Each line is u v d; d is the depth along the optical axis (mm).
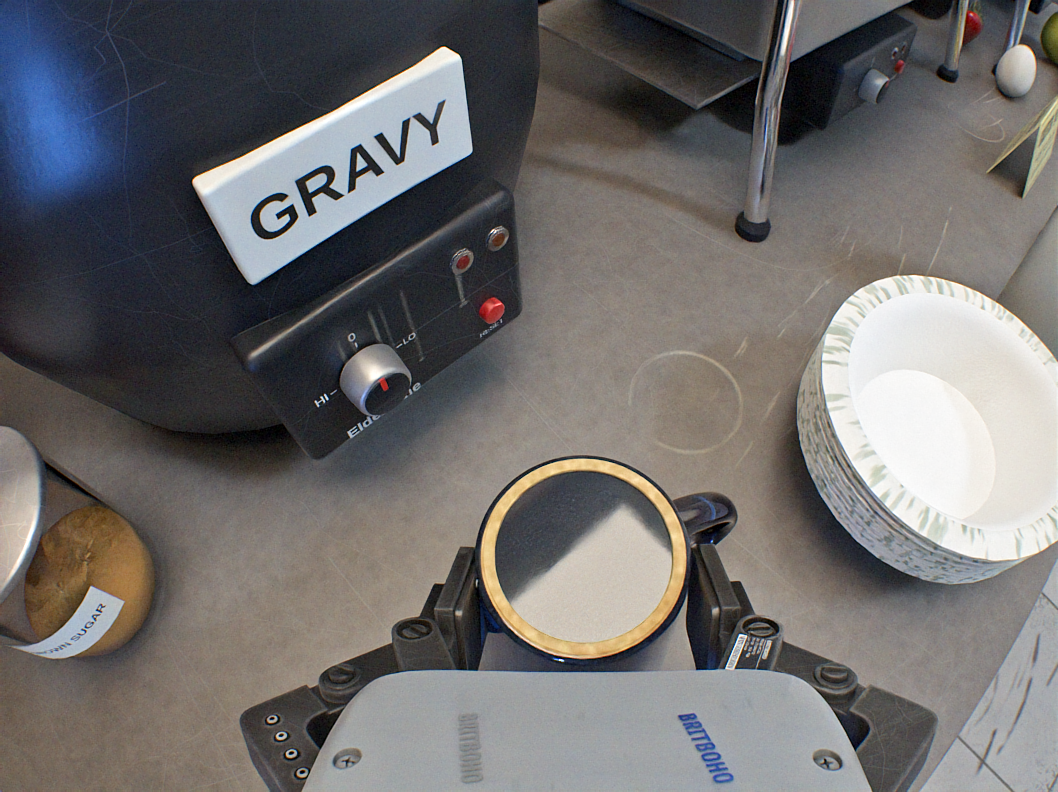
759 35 326
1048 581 1089
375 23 158
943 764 930
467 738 98
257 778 236
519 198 416
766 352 344
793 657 136
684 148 441
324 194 180
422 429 327
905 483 262
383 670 141
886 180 423
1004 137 461
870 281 370
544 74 501
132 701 252
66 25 113
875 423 280
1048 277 266
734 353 344
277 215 172
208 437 329
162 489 312
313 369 224
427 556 291
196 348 205
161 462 321
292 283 202
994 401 268
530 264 384
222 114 145
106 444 328
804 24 318
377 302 225
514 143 257
